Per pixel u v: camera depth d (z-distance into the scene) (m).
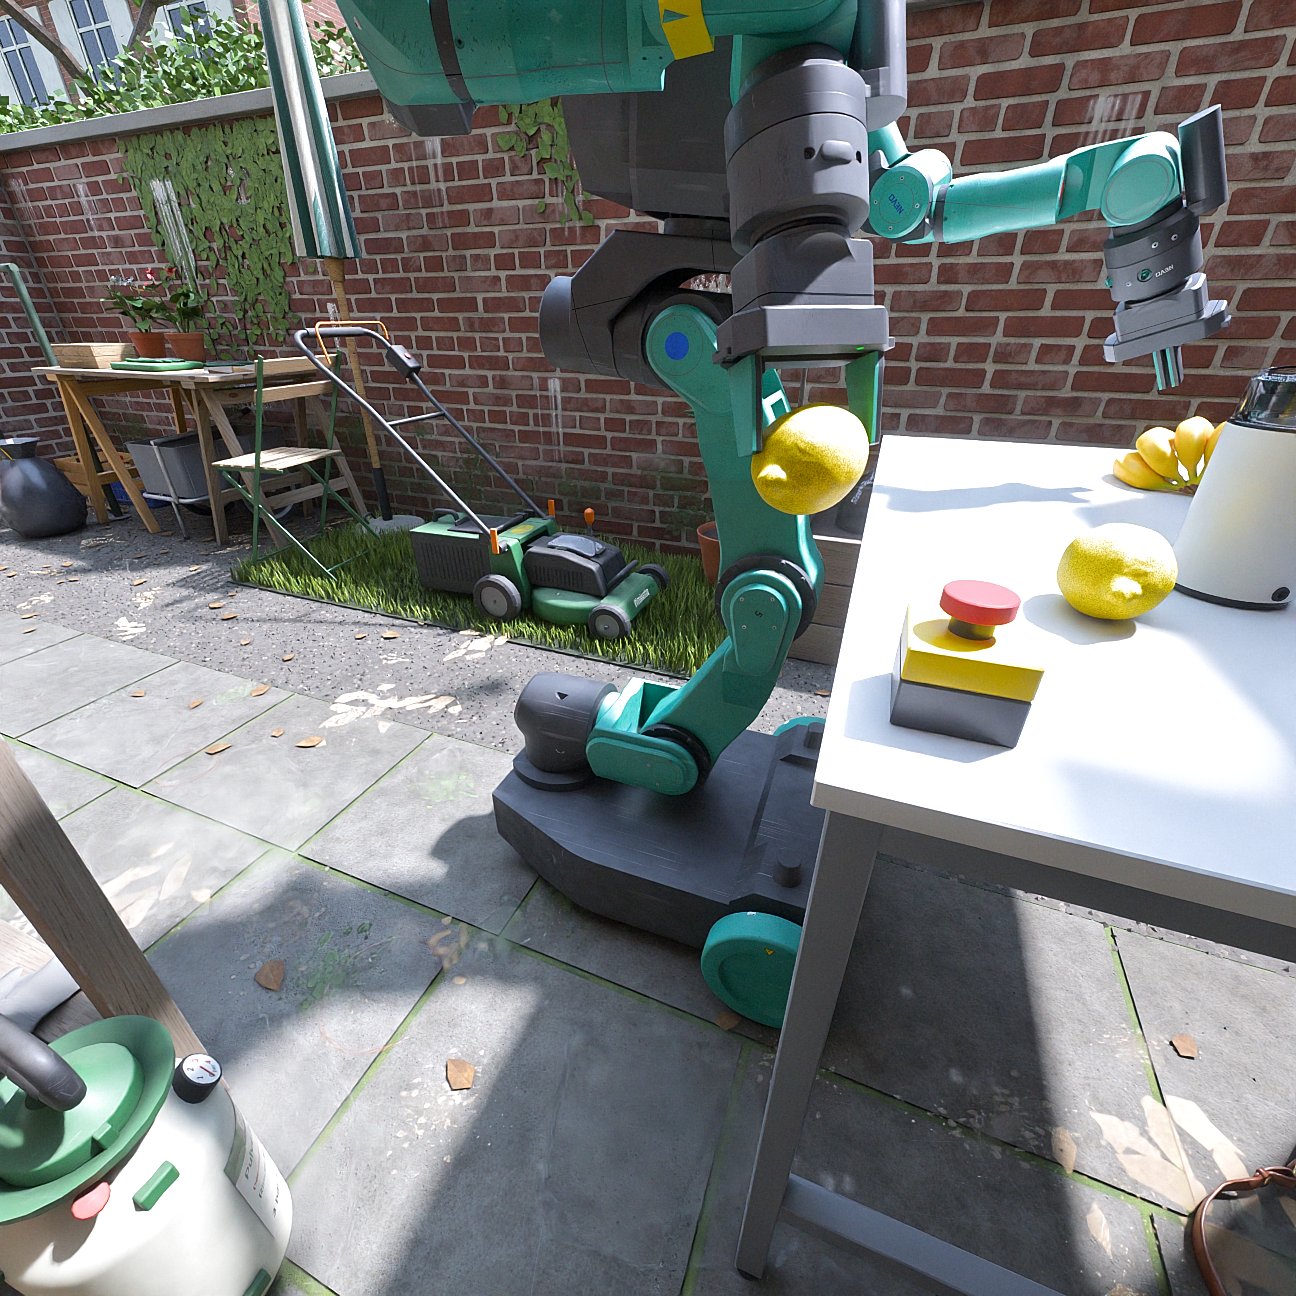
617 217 2.176
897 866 1.200
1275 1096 0.849
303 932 1.076
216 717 1.651
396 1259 0.704
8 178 3.199
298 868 1.201
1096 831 0.289
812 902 0.379
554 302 0.779
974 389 2.003
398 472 3.089
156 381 3.085
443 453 2.935
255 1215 0.641
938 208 0.797
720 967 0.916
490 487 2.920
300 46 2.096
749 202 0.373
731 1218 0.735
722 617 0.883
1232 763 0.333
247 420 3.337
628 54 0.372
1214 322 0.735
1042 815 0.299
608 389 2.475
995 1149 0.795
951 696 0.342
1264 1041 0.914
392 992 0.981
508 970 1.014
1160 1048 0.905
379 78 0.422
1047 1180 0.767
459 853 1.234
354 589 2.316
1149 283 0.729
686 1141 0.804
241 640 2.041
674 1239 0.719
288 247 2.739
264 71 3.433
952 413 2.057
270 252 2.784
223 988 0.987
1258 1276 0.690
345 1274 0.693
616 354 0.781
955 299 1.912
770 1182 0.563
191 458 2.764
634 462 2.578
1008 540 0.660
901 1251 0.550
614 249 0.712
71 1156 0.490
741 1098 0.847
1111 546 0.457
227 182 2.717
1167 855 0.277
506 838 1.176
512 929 1.081
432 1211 0.742
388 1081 0.868
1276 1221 0.732
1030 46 1.611
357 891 1.153
